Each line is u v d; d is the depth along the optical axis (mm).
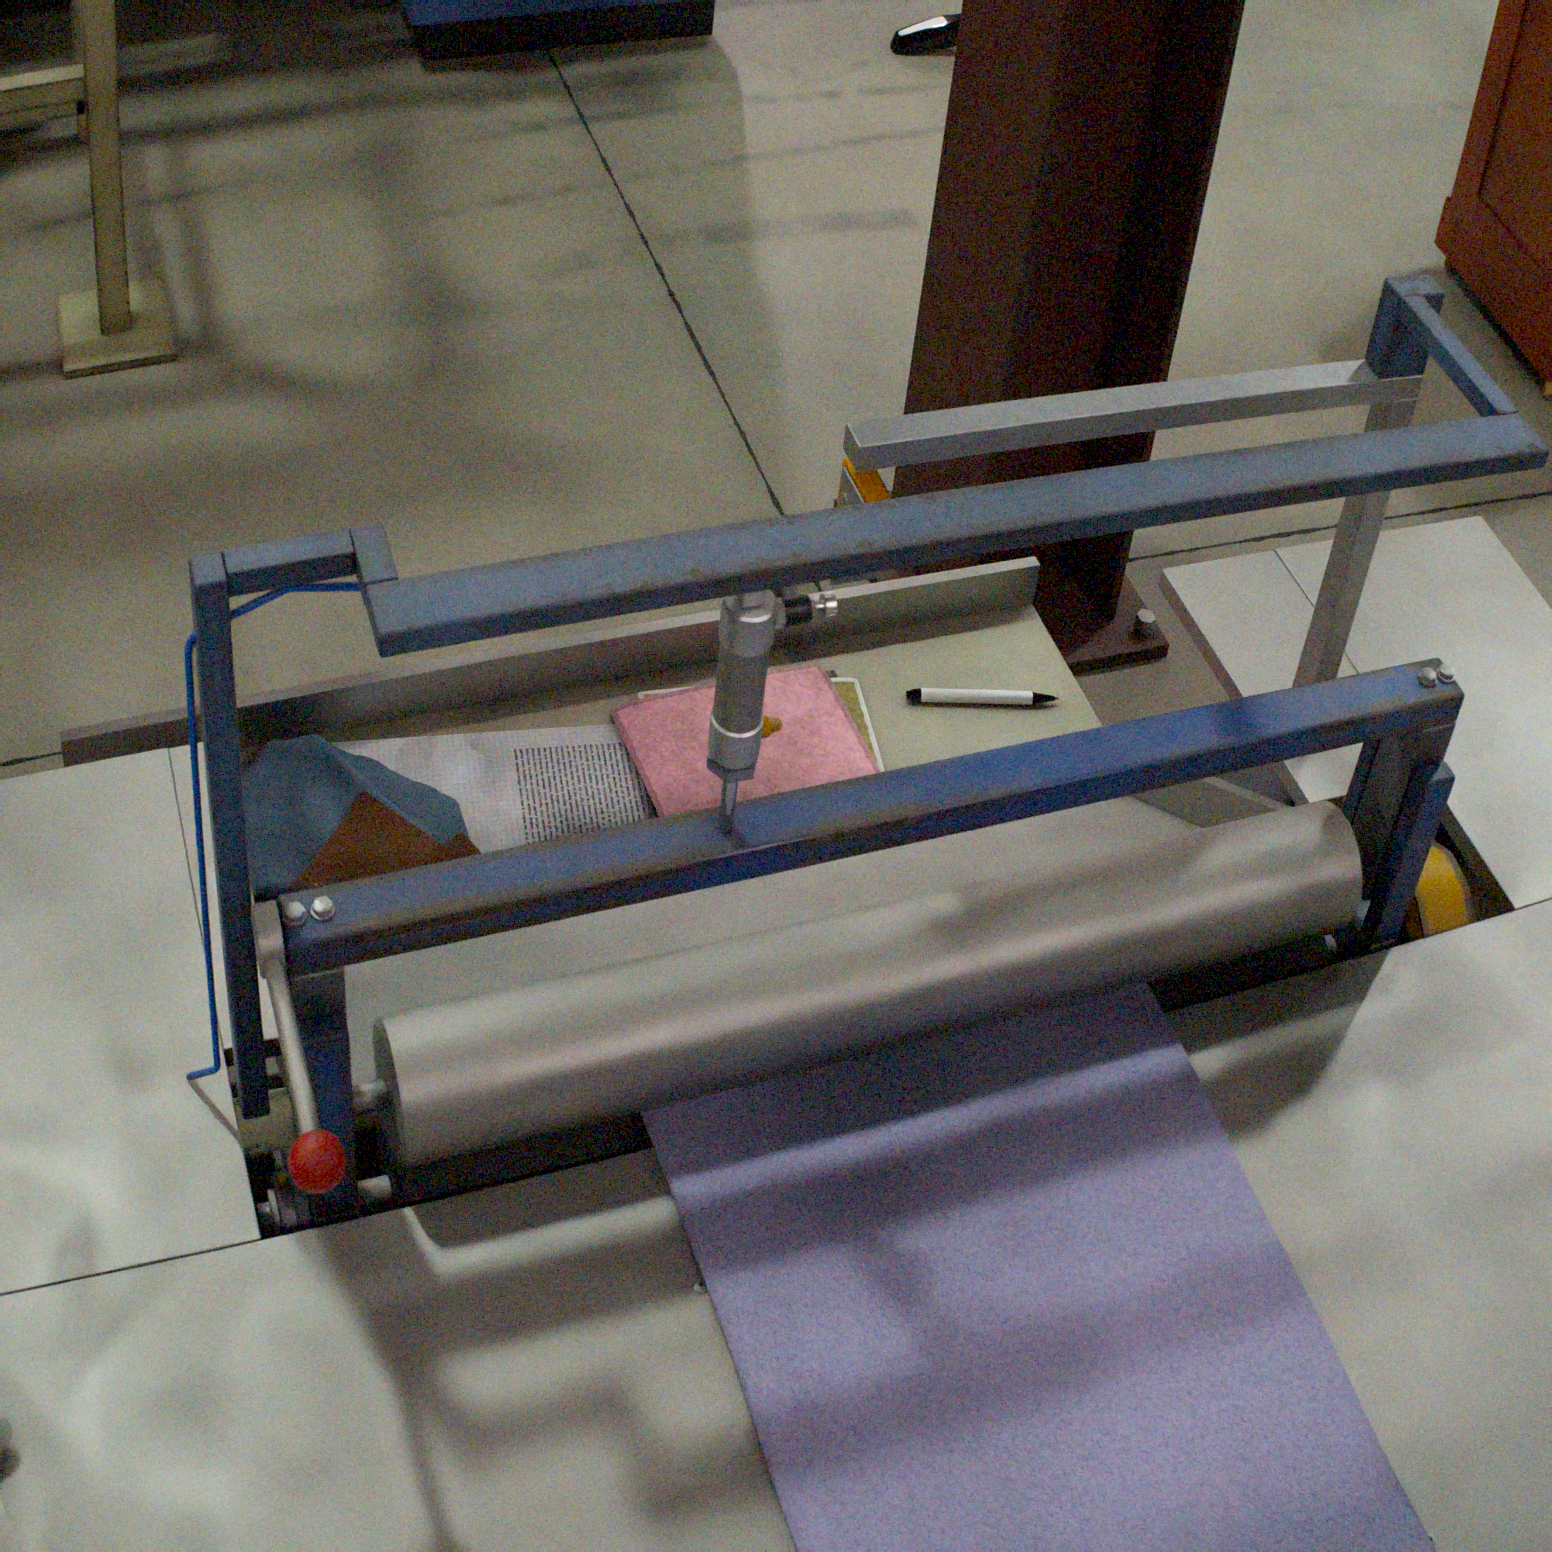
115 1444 976
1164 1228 1130
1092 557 2931
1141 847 1229
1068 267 2681
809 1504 998
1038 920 1179
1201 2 2439
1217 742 1149
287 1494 972
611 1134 1147
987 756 1121
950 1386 1051
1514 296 3531
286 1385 1012
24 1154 1080
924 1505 1004
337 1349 1030
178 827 1249
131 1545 941
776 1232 1103
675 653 1846
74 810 1247
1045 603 2929
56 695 2624
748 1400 1034
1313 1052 1231
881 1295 1084
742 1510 998
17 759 2542
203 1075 1109
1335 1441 1048
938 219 2701
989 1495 1011
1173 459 1044
